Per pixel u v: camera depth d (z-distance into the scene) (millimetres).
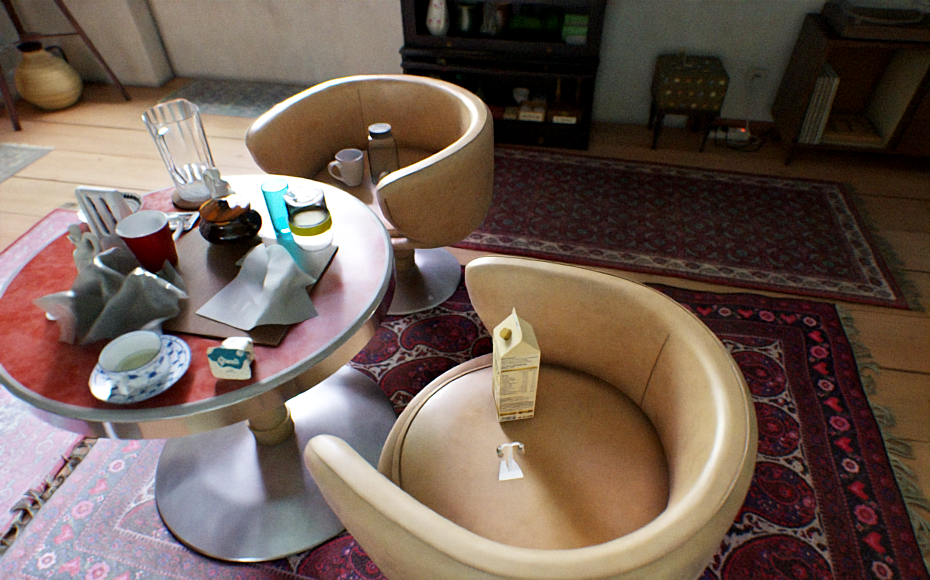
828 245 2304
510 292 1204
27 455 1590
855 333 1941
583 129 2860
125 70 3511
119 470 1555
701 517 765
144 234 1140
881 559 1369
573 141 2893
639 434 1146
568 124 2902
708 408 935
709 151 2911
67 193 2625
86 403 898
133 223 1117
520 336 999
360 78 1916
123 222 1100
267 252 1143
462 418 1173
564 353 1261
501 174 2731
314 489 1451
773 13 2669
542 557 730
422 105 1928
